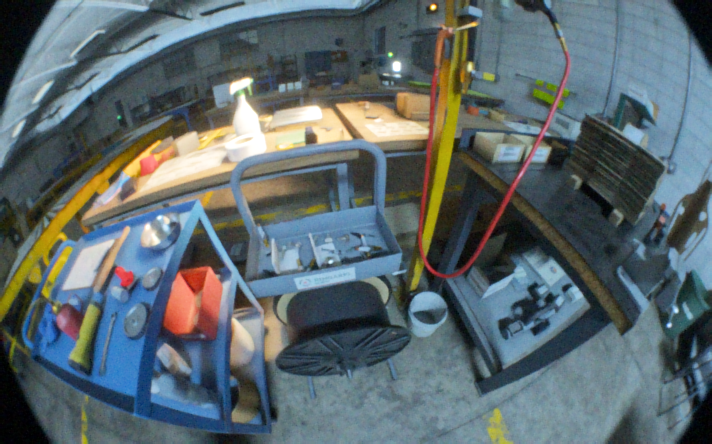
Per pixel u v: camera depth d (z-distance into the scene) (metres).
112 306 0.299
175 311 0.559
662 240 0.336
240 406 0.536
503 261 1.032
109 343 0.229
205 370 0.499
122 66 4.910
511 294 0.991
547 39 1.666
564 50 0.358
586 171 0.515
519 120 1.224
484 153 0.663
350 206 1.742
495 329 0.858
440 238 1.326
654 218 0.443
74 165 2.125
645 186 0.294
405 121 0.968
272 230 0.526
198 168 0.704
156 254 0.443
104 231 0.484
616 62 0.892
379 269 0.456
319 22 7.682
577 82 1.566
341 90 2.427
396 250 0.471
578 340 0.358
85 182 0.952
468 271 1.124
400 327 0.590
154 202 0.653
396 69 6.020
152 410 0.178
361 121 0.958
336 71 9.583
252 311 1.012
